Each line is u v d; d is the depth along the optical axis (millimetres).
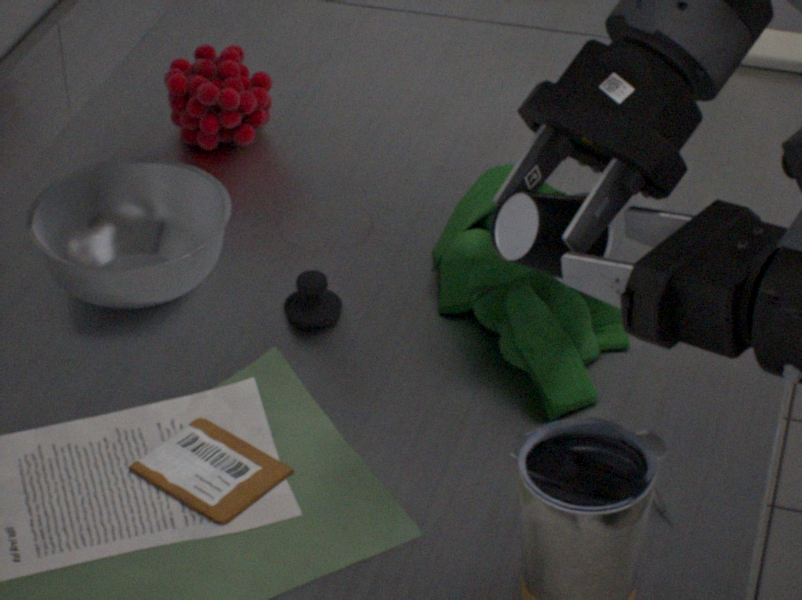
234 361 1332
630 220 1129
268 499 1207
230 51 1577
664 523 1186
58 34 1569
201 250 1344
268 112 1600
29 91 1532
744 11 1114
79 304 1392
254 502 1203
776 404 1286
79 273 1328
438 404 1289
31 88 1535
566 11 1792
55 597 1134
